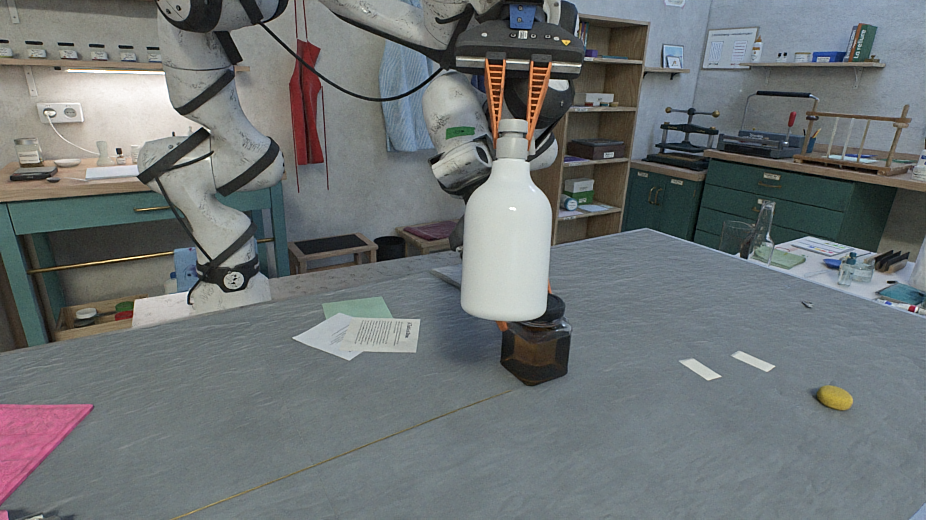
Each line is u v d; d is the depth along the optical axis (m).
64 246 2.078
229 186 0.954
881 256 1.541
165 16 0.722
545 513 0.445
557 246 1.149
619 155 3.265
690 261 1.079
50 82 1.900
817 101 2.661
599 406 0.592
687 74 3.814
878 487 0.485
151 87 2.070
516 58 0.524
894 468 0.510
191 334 0.722
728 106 3.720
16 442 0.502
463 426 0.551
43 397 0.576
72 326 2.023
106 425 0.535
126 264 2.217
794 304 0.884
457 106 0.700
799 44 3.265
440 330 0.755
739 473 0.497
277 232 1.979
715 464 0.508
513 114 0.700
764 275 1.013
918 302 1.300
